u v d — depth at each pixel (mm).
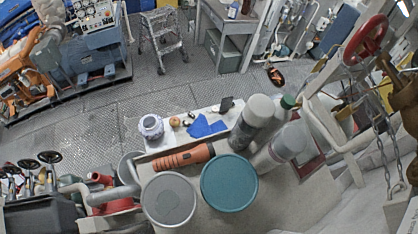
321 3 1709
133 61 2226
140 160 427
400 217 116
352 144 428
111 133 1661
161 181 302
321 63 272
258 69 2480
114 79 1841
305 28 2123
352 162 440
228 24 1531
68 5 1874
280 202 421
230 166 348
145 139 797
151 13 1644
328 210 417
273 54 2500
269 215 400
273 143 325
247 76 2361
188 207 286
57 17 1213
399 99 145
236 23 1550
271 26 1833
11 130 1336
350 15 319
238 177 338
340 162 1080
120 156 1561
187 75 2208
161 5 3002
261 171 415
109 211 436
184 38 2629
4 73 860
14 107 1250
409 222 78
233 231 371
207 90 2125
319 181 464
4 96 1028
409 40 1799
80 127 1623
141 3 2743
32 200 335
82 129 1617
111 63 1782
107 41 1369
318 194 442
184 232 355
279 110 367
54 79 1478
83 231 294
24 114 1360
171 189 297
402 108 149
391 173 318
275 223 390
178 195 294
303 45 2414
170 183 303
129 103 1877
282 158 313
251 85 2282
